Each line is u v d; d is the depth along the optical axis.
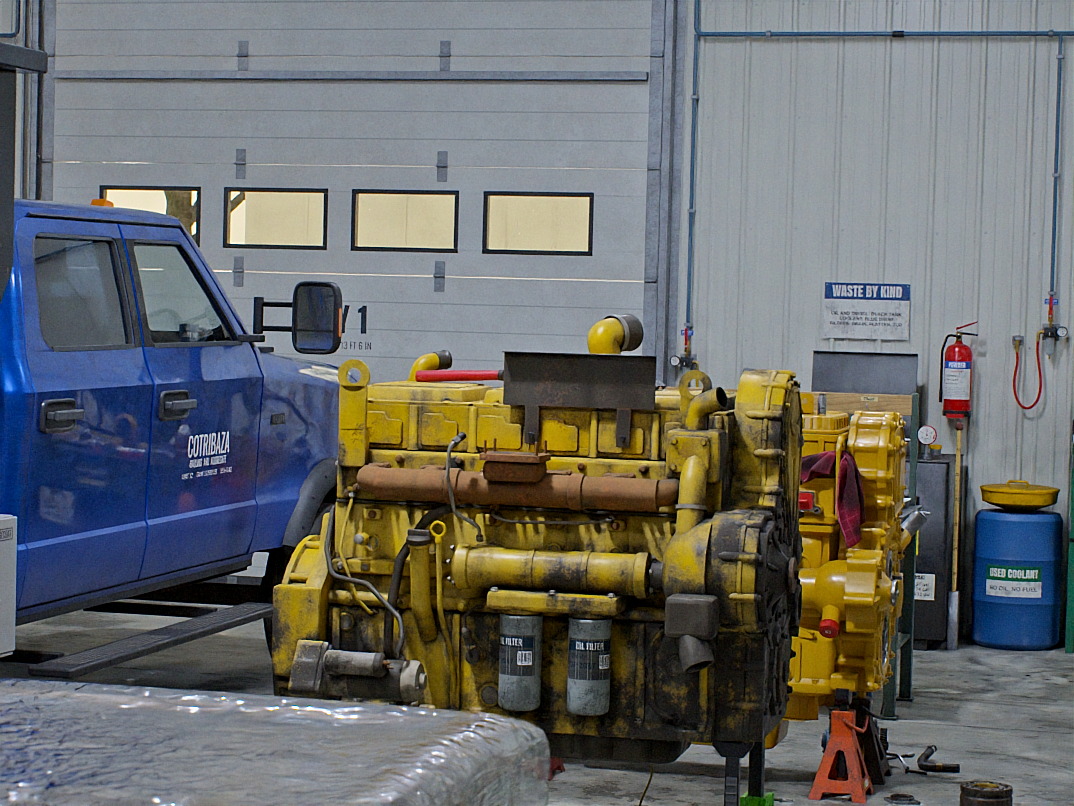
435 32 14.382
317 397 11.323
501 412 7.158
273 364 10.854
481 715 7.050
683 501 6.825
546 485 6.908
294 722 4.070
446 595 7.128
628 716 6.984
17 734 3.936
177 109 14.814
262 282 14.711
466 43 14.336
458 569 6.935
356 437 7.153
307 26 14.585
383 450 7.210
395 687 6.975
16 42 14.938
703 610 6.646
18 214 8.848
